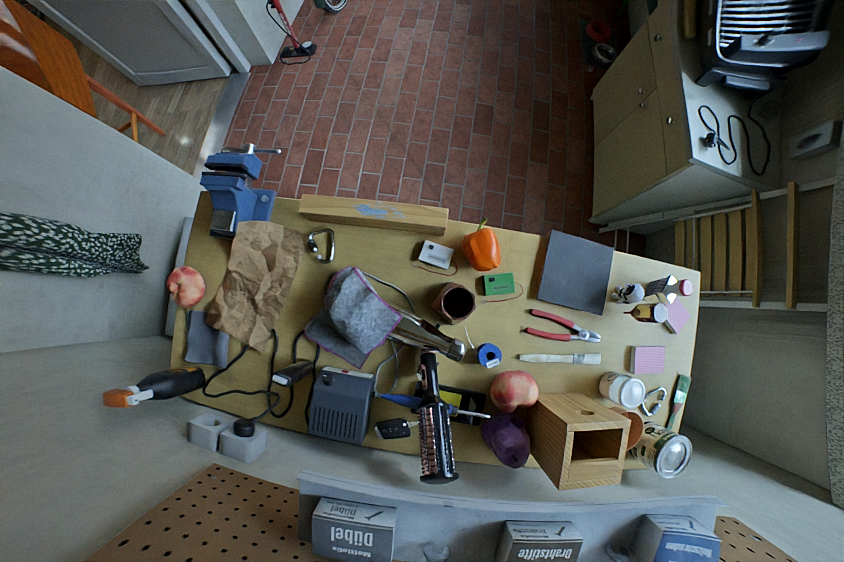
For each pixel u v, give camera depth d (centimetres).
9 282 60.8
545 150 158.8
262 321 67.1
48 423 39.7
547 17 165.6
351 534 27.5
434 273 68.1
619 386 61.9
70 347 72.3
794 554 38.9
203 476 37.5
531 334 67.2
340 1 166.8
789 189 69.2
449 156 158.4
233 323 66.3
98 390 53.8
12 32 88.1
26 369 55.1
